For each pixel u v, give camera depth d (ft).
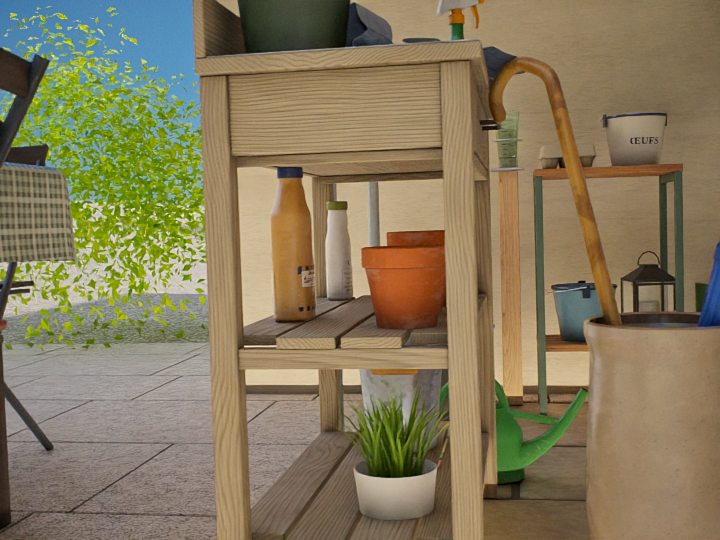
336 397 6.490
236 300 4.243
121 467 7.474
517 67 4.743
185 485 6.881
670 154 9.637
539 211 8.494
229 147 4.191
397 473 4.595
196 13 4.119
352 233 10.267
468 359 4.046
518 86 9.866
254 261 10.480
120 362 13.394
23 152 8.032
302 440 8.200
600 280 4.325
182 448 8.041
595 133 9.756
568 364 9.940
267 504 4.844
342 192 10.260
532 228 9.924
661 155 9.653
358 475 4.603
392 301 4.356
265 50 4.239
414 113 4.052
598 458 4.025
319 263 6.454
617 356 3.913
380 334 4.206
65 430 8.925
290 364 4.207
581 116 9.771
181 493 6.677
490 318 6.271
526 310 9.984
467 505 4.083
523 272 9.967
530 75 9.838
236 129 4.195
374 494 4.536
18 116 4.369
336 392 6.489
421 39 4.042
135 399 10.443
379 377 5.773
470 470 4.072
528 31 9.816
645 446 3.838
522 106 9.870
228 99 4.192
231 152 4.206
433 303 4.399
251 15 4.252
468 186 4.003
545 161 8.600
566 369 9.946
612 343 3.910
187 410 9.715
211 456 7.727
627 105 9.684
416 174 6.243
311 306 4.909
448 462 5.568
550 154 8.556
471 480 4.074
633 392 3.865
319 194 6.427
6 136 4.374
